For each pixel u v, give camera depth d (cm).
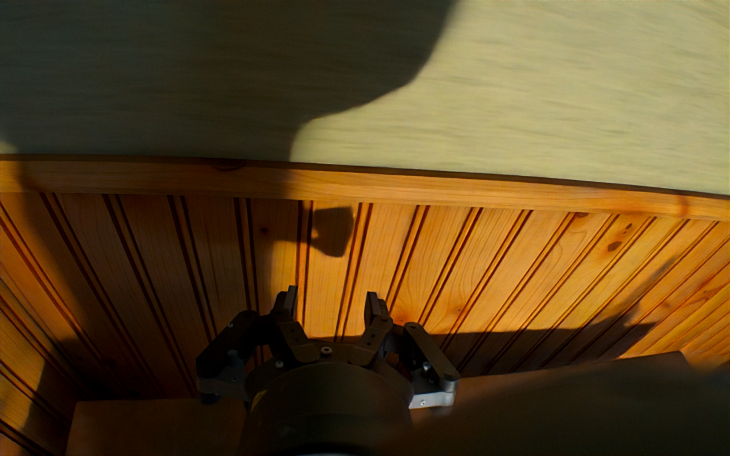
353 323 43.3
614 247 38.4
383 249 34.5
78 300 35.0
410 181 27.7
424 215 32.2
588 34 22.0
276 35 20.4
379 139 26.1
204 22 19.4
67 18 18.0
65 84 20.5
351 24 20.5
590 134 27.6
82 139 23.2
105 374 46.3
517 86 24.2
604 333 53.6
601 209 31.5
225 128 24.1
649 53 23.1
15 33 17.9
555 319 48.3
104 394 50.5
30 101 20.8
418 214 31.9
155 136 23.9
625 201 31.3
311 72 22.2
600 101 25.6
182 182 25.0
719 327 59.2
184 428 34.6
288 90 22.8
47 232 28.4
